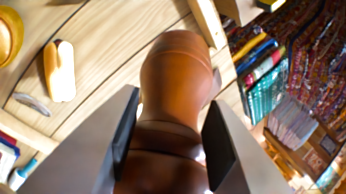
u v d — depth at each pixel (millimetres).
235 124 57
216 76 542
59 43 271
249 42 952
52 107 355
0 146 249
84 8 275
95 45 333
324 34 841
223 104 68
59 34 277
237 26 1066
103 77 387
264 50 934
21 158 371
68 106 379
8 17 157
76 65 335
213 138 60
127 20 336
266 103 1110
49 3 230
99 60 358
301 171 3344
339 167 4693
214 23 384
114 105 53
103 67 373
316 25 913
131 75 424
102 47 344
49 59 258
